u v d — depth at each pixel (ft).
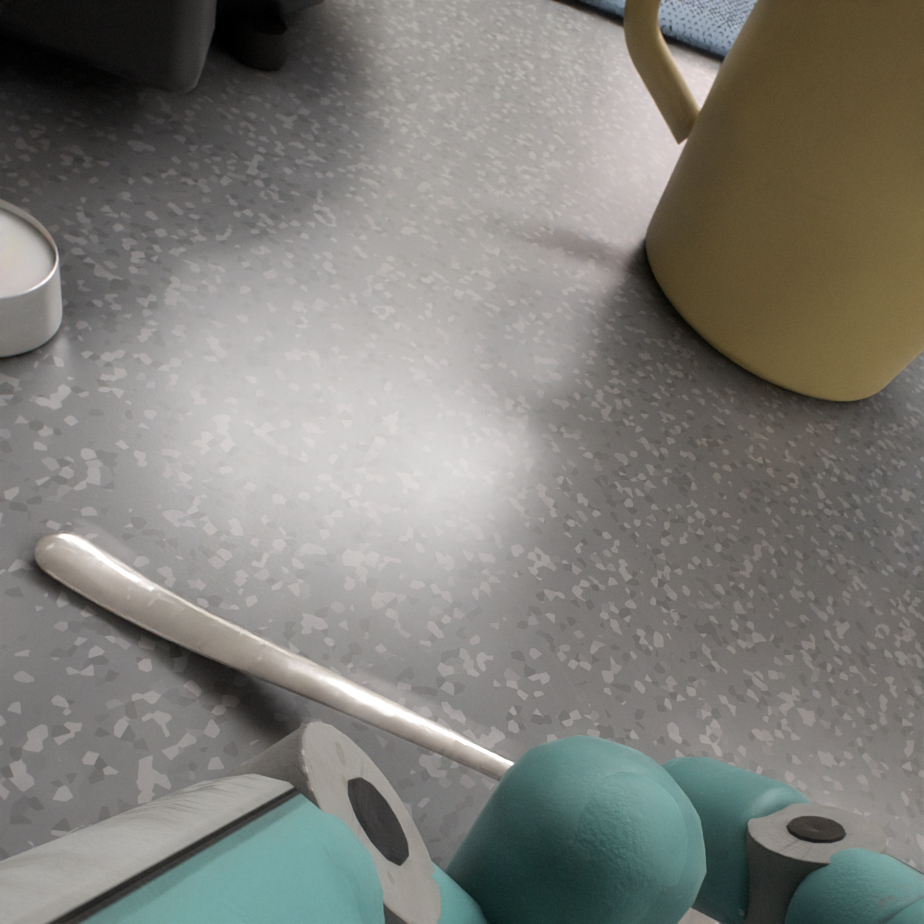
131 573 0.581
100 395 0.659
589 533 0.778
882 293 0.900
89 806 0.501
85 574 0.567
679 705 0.709
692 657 0.744
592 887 0.271
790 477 0.942
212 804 0.181
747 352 0.994
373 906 0.204
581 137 1.191
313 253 0.844
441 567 0.694
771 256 0.909
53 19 0.735
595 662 0.700
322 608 0.632
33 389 0.640
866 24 0.759
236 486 0.661
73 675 0.538
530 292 0.946
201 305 0.750
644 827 0.274
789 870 0.386
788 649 0.794
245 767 0.238
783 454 0.961
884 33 0.752
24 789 0.493
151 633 0.572
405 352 0.816
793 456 0.966
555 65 1.286
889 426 1.082
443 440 0.772
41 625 0.547
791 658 0.789
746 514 0.878
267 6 0.934
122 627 0.567
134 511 0.616
